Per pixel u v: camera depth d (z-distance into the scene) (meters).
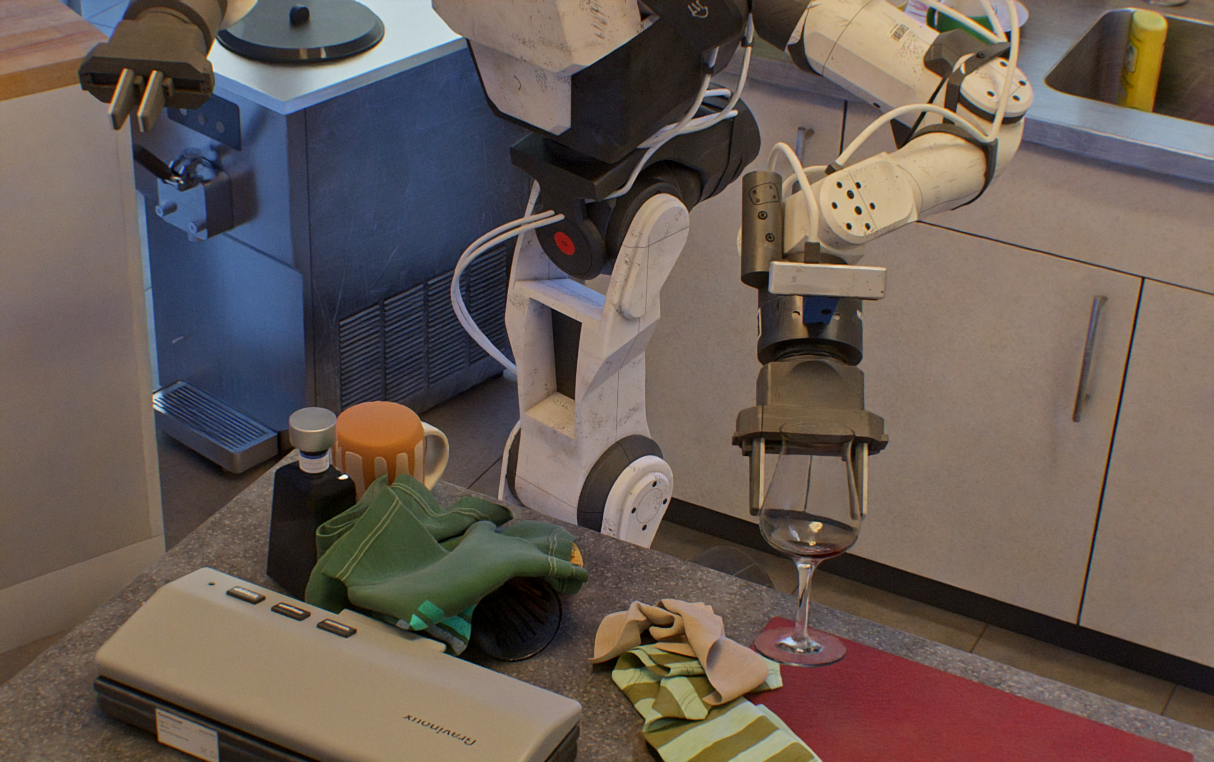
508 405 3.956
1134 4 3.275
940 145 1.947
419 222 3.670
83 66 2.022
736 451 3.428
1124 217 2.935
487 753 1.655
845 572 3.525
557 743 1.698
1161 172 2.847
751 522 3.569
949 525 3.300
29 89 2.900
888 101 2.044
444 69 3.572
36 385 3.116
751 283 1.829
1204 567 3.123
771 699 1.828
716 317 3.328
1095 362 3.056
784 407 1.780
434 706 1.696
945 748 1.781
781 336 1.795
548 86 2.227
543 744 1.672
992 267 3.064
